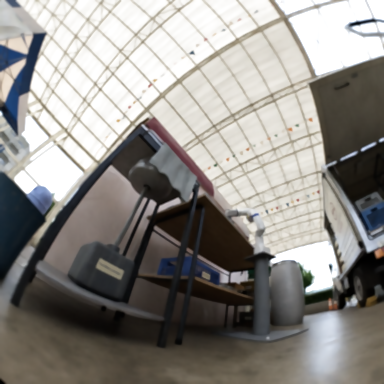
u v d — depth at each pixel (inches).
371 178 59.82
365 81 26.93
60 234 27.20
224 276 77.48
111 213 41.60
